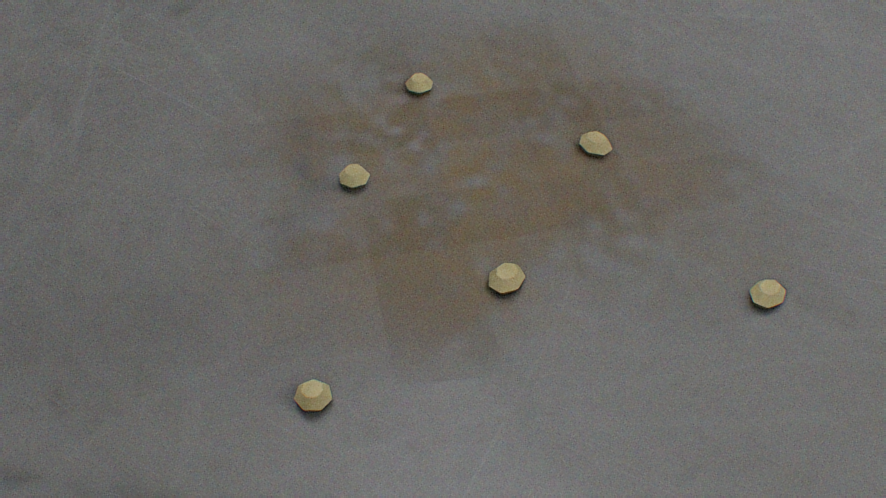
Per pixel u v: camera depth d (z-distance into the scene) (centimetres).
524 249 37.7
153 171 41.1
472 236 38.1
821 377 32.9
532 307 35.5
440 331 34.7
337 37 48.5
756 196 39.9
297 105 44.4
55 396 32.4
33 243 38.0
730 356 33.7
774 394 32.5
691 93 45.1
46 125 43.7
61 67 47.2
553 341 34.3
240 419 31.9
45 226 38.7
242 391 32.8
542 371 33.4
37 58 47.9
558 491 29.9
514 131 42.9
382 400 32.5
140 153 42.0
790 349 33.9
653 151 42.0
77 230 38.5
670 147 42.2
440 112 43.9
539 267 37.0
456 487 30.1
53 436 31.2
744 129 43.2
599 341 34.3
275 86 45.5
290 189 40.2
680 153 41.9
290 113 44.0
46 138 43.0
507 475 30.4
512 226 38.5
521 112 43.9
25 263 37.1
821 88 45.6
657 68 46.6
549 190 40.1
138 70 46.8
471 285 36.3
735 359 33.6
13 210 39.4
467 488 30.0
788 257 37.3
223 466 30.6
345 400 32.5
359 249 37.7
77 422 31.7
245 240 38.1
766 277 36.5
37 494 29.5
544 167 41.1
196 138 42.7
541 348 34.1
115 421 31.7
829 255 37.3
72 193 40.2
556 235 38.2
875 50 48.3
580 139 41.9
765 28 49.5
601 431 31.5
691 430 31.5
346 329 34.8
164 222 38.8
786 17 50.4
